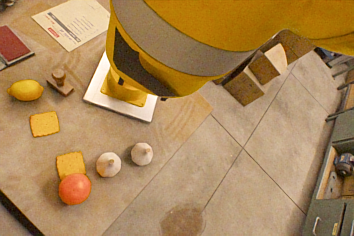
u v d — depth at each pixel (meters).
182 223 1.369
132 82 0.132
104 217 0.472
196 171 1.551
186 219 1.389
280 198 1.771
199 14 0.063
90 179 0.490
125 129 0.569
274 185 1.797
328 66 3.008
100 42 0.639
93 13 0.666
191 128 0.655
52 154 0.477
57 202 0.447
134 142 0.566
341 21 0.060
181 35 0.072
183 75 0.093
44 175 0.456
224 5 0.059
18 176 0.437
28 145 0.465
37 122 0.484
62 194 0.410
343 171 1.837
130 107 0.582
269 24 0.067
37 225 0.419
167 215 1.351
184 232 1.352
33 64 0.535
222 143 1.741
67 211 0.448
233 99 1.982
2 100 0.477
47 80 0.514
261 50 2.014
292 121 2.218
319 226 1.461
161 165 0.572
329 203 1.546
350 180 1.870
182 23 0.068
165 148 0.596
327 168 1.898
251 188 1.690
